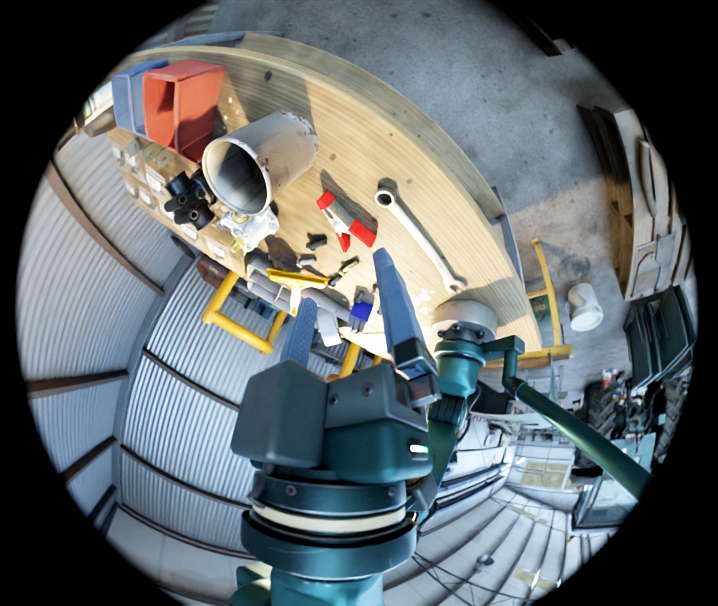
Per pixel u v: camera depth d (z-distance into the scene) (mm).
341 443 52
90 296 486
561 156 350
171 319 1757
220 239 467
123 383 1095
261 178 206
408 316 85
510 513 3695
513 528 2523
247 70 79
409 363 69
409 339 75
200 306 2008
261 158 122
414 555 2082
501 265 234
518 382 211
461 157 496
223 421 1871
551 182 494
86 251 341
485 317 312
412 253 295
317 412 61
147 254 1128
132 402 1169
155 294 1572
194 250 1341
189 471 1352
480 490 4115
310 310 175
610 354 993
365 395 60
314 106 131
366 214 259
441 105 478
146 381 1386
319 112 138
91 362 541
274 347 2474
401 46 259
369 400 58
